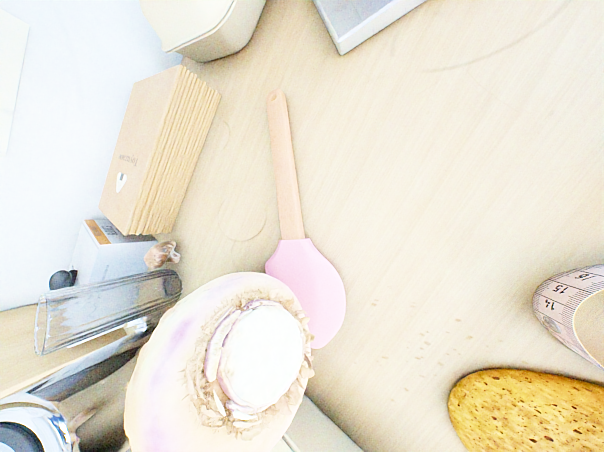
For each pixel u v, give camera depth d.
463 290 0.086
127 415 0.055
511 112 0.084
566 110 0.076
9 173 0.212
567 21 0.078
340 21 0.122
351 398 0.107
